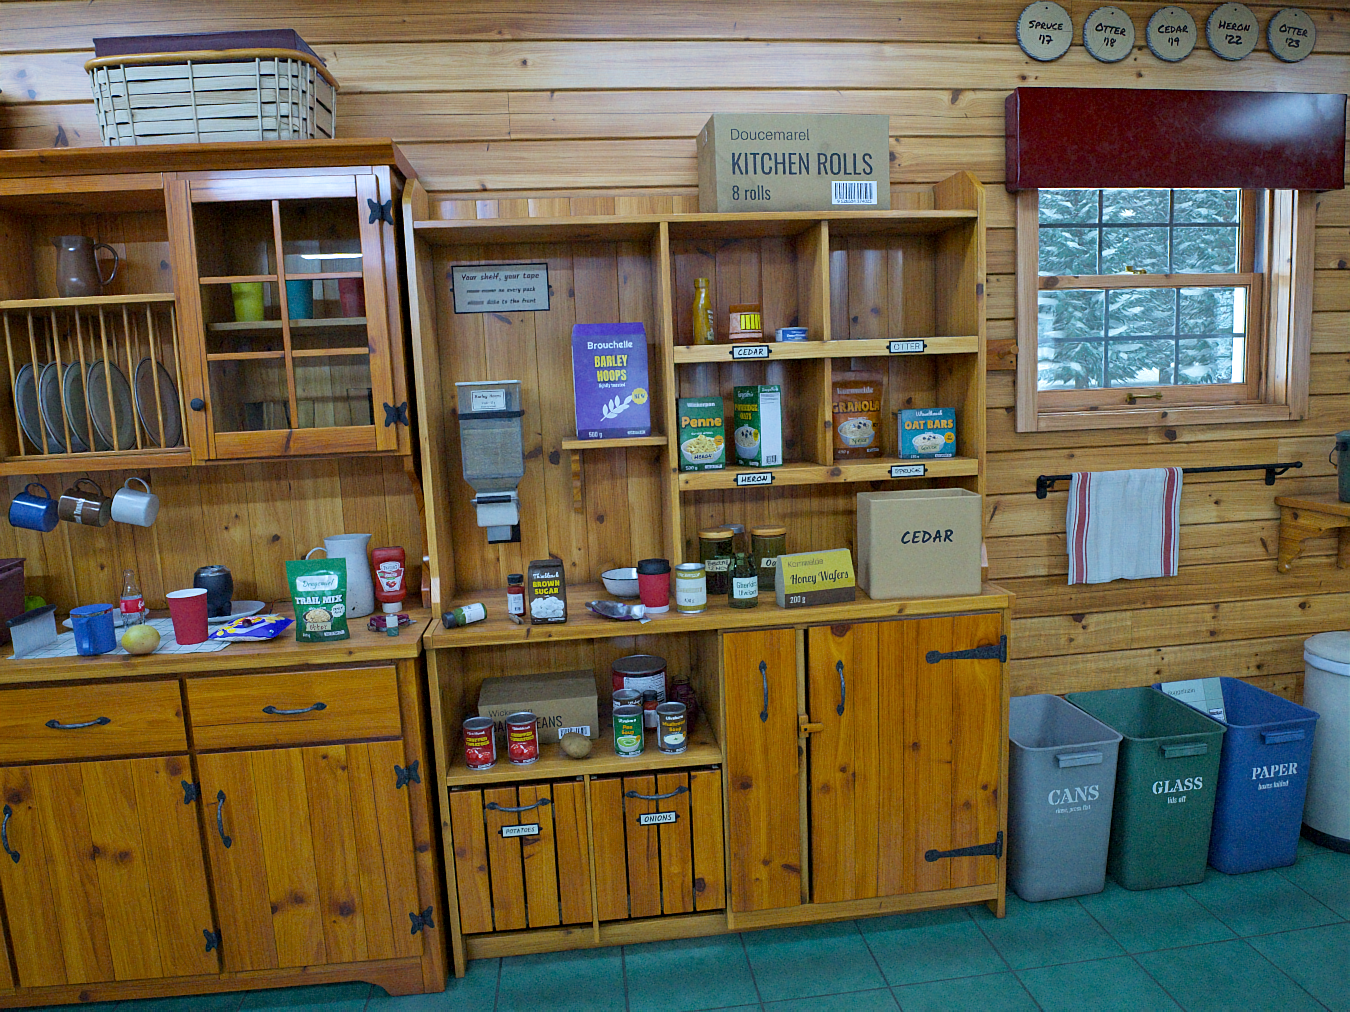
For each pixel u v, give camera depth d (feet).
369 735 6.739
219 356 6.824
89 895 6.657
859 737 7.370
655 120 8.016
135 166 6.603
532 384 8.153
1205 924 7.554
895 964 7.277
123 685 6.481
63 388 6.922
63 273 6.957
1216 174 8.372
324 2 7.572
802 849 7.520
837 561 7.326
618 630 7.003
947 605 7.287
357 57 7.662
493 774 7.128
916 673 7.352
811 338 7.907
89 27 7.380
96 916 6.684
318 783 6.743
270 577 8.114
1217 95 8.280
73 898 6.646
